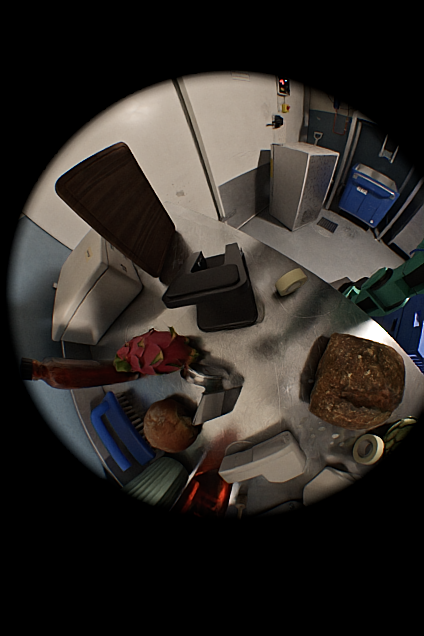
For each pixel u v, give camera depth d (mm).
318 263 1154
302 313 214
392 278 314
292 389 171
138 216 216
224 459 129
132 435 134
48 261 265
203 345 224
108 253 228
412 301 370
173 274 299
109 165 116
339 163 1120
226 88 271
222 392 135
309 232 1318
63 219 342
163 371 161
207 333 231
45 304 194
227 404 145
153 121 322
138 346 146
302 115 723
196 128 469
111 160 115
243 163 880
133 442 128
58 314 167
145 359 147
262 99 412
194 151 629
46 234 285
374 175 813
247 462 107
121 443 134
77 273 199
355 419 82
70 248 457
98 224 134
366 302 510
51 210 258
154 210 262
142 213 226
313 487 71
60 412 84
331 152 594
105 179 121
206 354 217
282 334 208
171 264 313
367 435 89
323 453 108
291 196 1025
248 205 1325
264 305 232
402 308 435
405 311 402
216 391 129
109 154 105
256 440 145
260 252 278
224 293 112
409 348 278
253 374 192
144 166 509
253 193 1241
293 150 646
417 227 546
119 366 131
